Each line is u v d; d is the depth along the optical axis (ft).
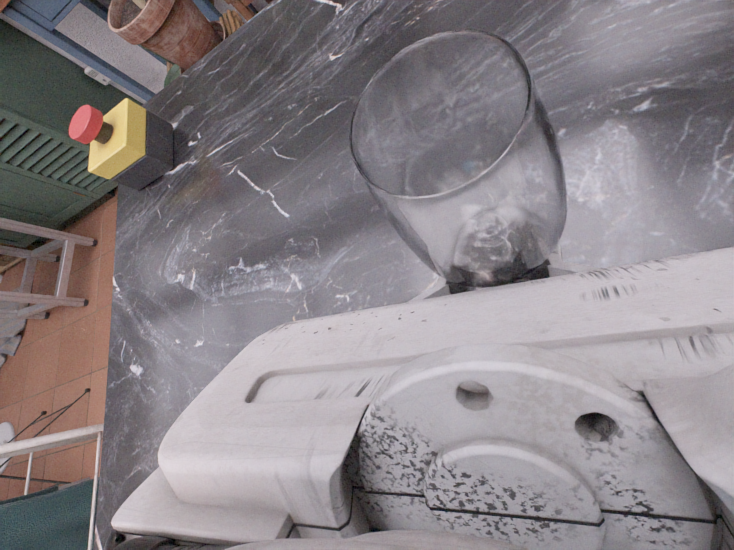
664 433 0.170
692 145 0.611
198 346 1.046
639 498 0.185
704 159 0.599
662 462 0.174
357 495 0.261
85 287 6.469
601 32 0.726
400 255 0.814
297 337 0.422
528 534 0.207
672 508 0.181
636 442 0.174
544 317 0.290
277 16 1.257
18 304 6.461
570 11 0.766
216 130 1.264
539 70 0.766
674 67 0.651
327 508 0.227
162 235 1.264
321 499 0.226
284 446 0.243
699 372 0.201
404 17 0.981
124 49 5.582
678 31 0.663
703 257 0.297
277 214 1.024
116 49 5.559
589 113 0.698
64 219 6.780
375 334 0.362
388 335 0.351
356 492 0.261
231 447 0.262
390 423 0.221
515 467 0.192
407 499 0.241
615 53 0.703
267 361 0.386
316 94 1.069
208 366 1.009
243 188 1.121
